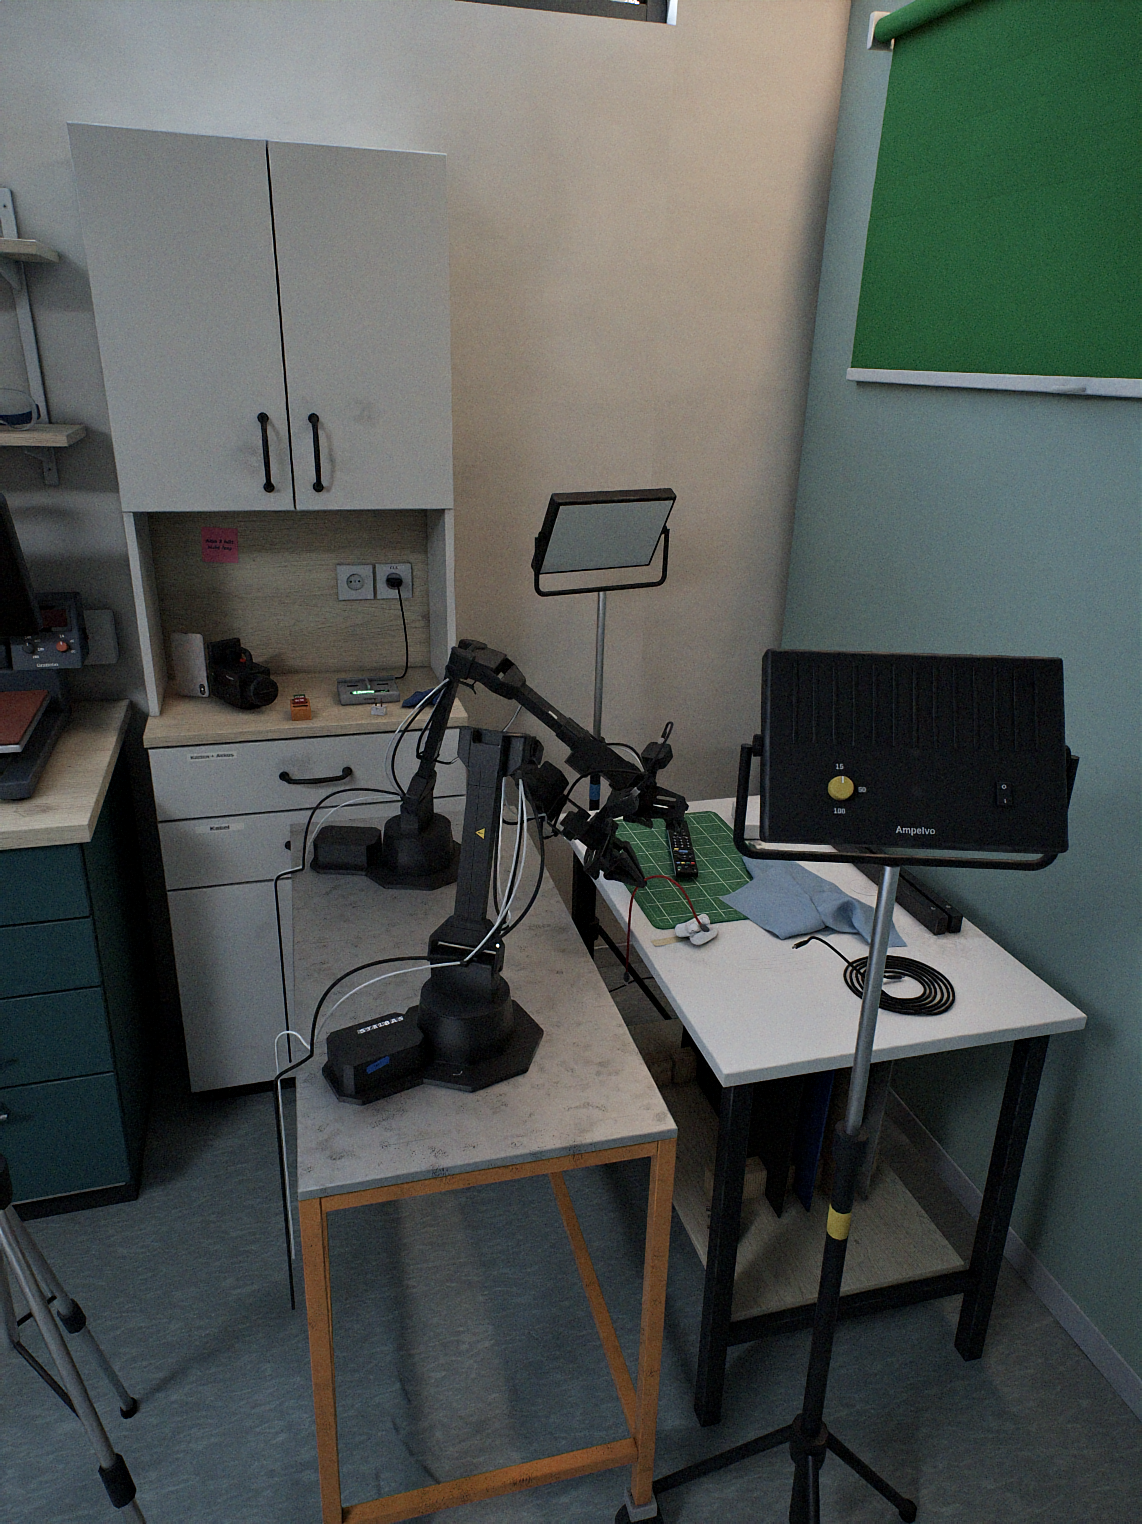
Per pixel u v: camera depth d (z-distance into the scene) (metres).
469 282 2.312
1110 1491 1.707
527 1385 1.839
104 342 1.910
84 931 1.898
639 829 2.201
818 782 1.059
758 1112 1.993
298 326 1.982
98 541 2.299
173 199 1.861
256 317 1.959
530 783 1.603
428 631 2.546
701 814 2.280
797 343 2.557
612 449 2.527
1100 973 1.812
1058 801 1.050
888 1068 1.876
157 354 1.938
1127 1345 1.833
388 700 2.303
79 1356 1.879
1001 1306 2.018
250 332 1.965
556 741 2.766
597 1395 1.825
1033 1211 2.035
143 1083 2.328
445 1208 2.202
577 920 2.311
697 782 2.928
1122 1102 1.791
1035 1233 2.035
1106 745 1.757
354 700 2.283
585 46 2.213
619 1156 1.322
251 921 2.282
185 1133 2.394
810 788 1.059
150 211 1.858
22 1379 1.839
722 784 2.952
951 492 2.097
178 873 2.199
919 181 2.102
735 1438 1.762
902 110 2.145
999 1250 1.818
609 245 2.362
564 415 2.468
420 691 2.369
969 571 2.061
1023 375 1.846
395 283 2.000
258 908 2.276
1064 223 1.744
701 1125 2.153
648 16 2.278
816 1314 1.367
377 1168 1.252
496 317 2.352
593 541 2.313
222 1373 1.851
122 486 2.000
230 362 1.974
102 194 1.832
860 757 1.062
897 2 2.164
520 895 1.877
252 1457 1.717
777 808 1.057
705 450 2.590
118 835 2.242
